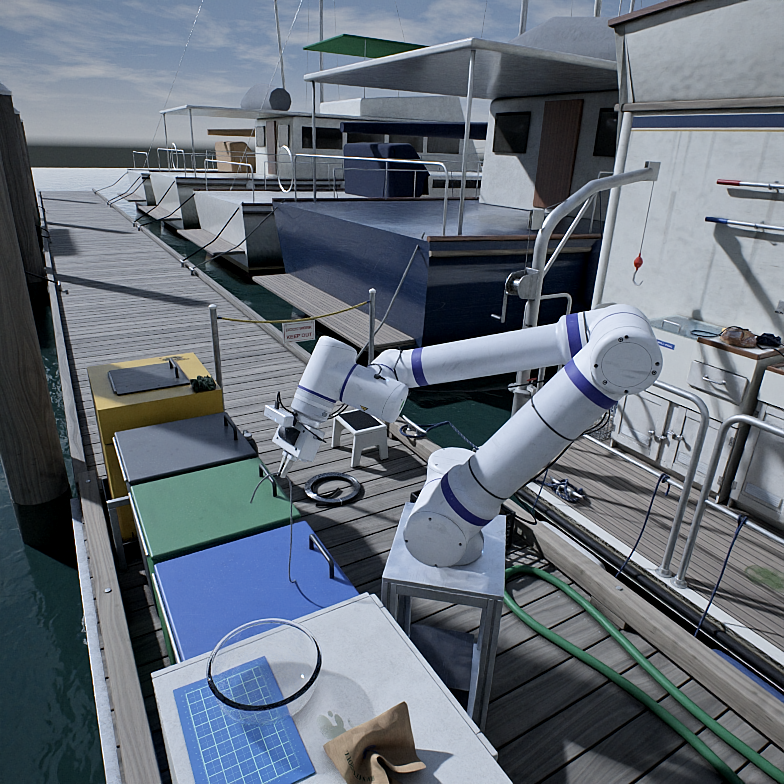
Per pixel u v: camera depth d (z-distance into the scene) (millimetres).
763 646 2245
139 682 1854
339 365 1349
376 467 3436
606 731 1891
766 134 3020
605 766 1778
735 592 2529
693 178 3408
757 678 2162
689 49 3246
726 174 3238
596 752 1821
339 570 1583
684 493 2459
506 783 938
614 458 3640
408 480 3314
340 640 1206
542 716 1936
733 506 3171
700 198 3393
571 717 1936
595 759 1799
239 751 970
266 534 1718
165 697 1063
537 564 2669
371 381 1335
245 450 2187
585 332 1253
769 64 2923
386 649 1189
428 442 3477
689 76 3298
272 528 1794
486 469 1299
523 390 3407
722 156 3239
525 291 3114
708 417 2320
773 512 2936
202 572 1554
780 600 2489
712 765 1773
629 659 2171
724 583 2582
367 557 2678
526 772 1755
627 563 2752
